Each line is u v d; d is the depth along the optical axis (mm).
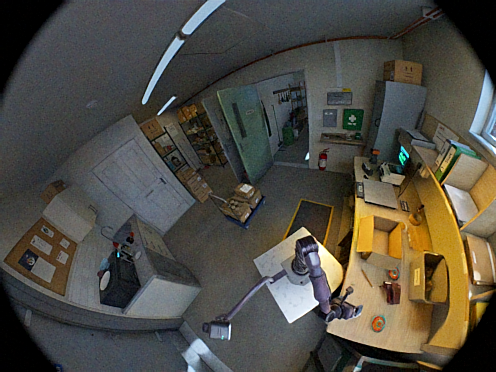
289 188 2386
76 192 877
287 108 3759
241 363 630
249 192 1928
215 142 3752
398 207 628
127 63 412
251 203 1958
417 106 459
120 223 1652
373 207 734
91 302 366
